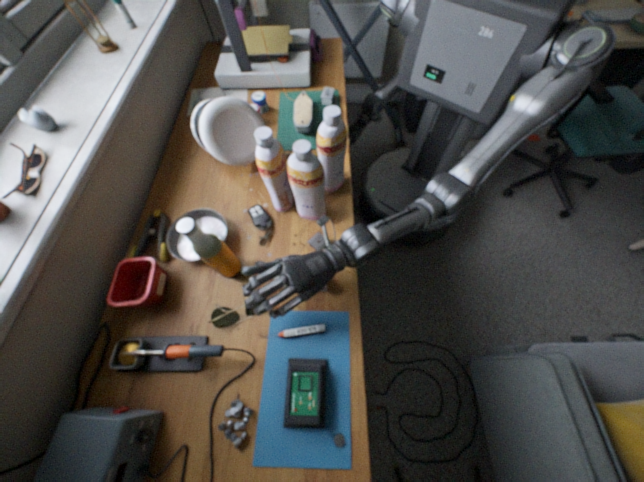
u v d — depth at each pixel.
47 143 0.560
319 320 0.561
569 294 1.353
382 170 1.428
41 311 0.474
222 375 0.518
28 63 0.630
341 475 0.444
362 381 0.508
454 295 1.363
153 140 0.784
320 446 0.462
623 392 0.781
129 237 0.683
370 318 1.317
